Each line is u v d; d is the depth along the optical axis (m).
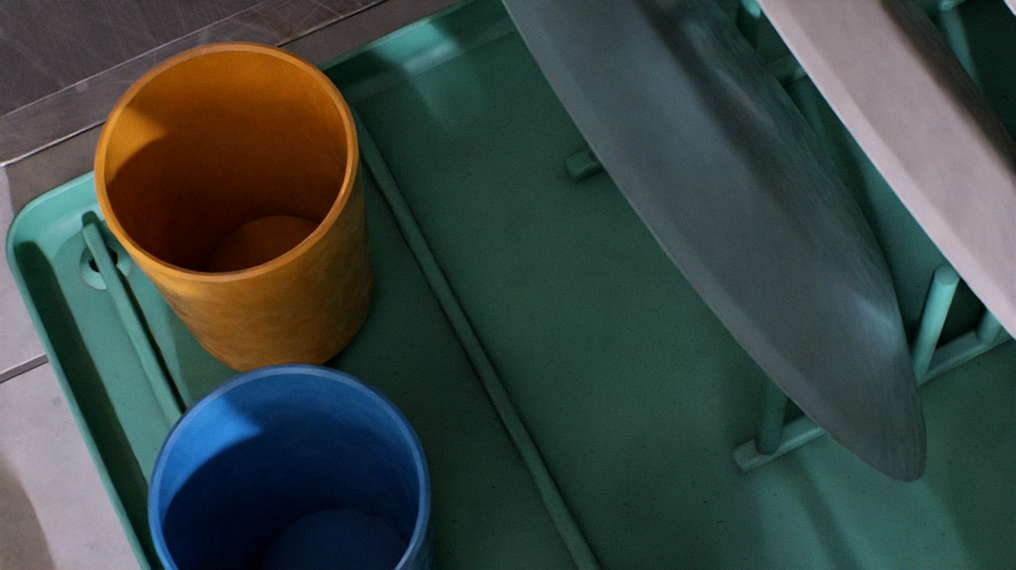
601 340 0.745
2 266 0.777
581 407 0.736
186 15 0.998
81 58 0.992
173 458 0.624
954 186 0.573
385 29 0.805
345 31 0.806
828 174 0.687
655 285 0.751
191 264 0.740
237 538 0.687
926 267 0.748
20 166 0.792
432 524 0.632
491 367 0.738
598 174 0.768
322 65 0.767
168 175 0.706
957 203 0.570
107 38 0.996
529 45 0.552
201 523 0.654
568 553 0.717
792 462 0.724
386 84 0.786
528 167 0.771
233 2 0.999
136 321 0.751
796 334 0.570
